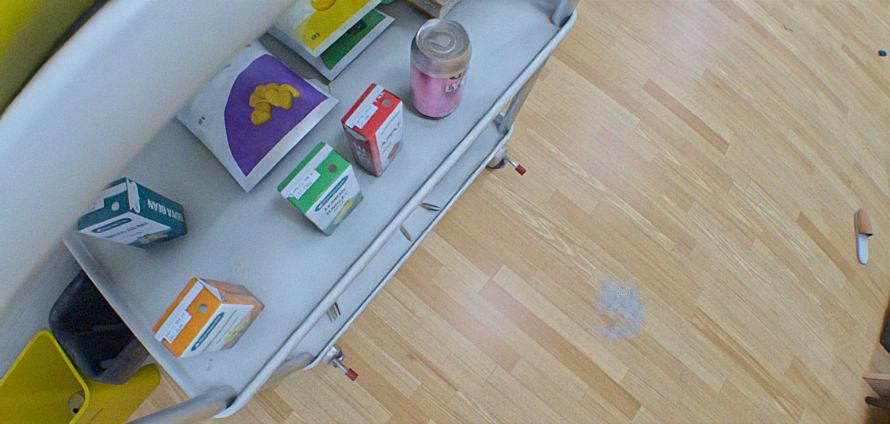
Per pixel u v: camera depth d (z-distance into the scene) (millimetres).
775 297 901
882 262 918
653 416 839
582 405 849
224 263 430
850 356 852
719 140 1011
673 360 870
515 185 977
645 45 1085
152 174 456
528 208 962
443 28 374
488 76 486
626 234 945
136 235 383
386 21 499
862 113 1050
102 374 597
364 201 447
